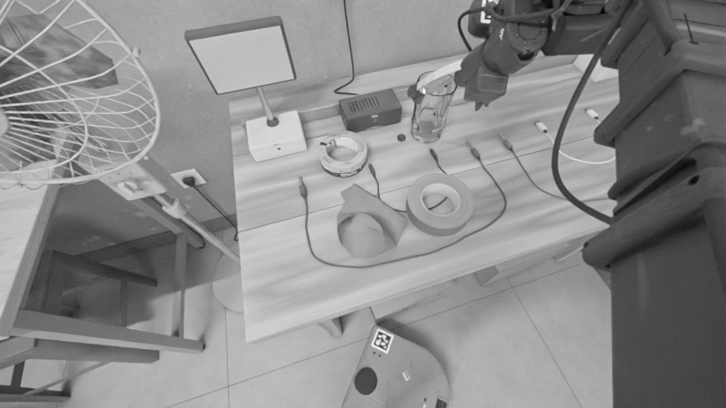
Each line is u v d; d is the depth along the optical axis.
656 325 0.085
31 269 0.536
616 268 0.110
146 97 0.762
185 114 0.836
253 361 1.074
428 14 0.809
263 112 0.785
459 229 0.571
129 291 1.220
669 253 0.090
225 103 0.845
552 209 0.609
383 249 0.558
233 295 1.178
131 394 1.024
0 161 0.605
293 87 0.869
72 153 0.733
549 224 0.590
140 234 1.224
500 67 0.321
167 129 0.858
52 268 0.828
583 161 0.673
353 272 0.542
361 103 0.717
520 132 0.731
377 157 0.693
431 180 0.607
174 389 1.030
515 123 0.749
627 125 0.141
